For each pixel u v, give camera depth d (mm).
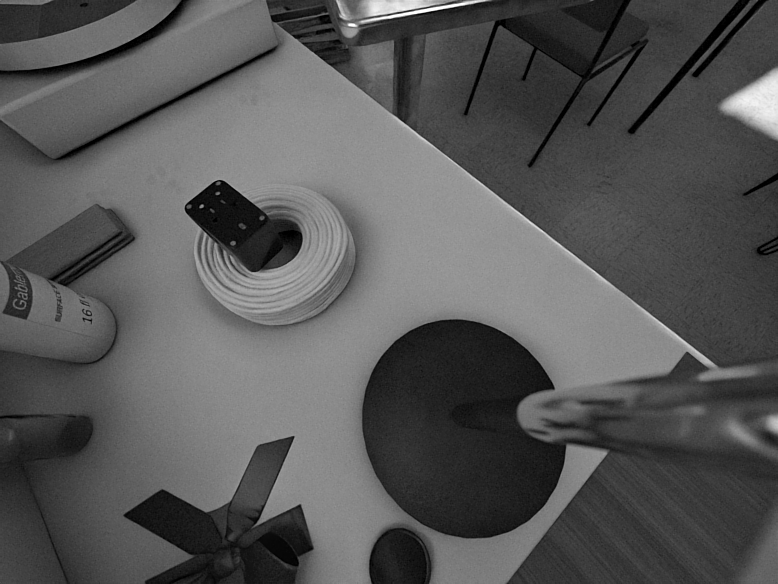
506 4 521
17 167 440
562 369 325
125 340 343
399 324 346
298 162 437
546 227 1450
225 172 432
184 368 331
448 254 379
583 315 347
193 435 306
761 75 1828
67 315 291
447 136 1675
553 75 1850
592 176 1560
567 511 277
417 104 997
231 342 341
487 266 372
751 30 1990
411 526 276
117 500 286
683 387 67
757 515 275
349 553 269
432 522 262
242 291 305
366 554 269
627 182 1543
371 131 458
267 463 295
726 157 1596
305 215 336
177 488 289
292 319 330
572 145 1640
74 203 415
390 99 1789
